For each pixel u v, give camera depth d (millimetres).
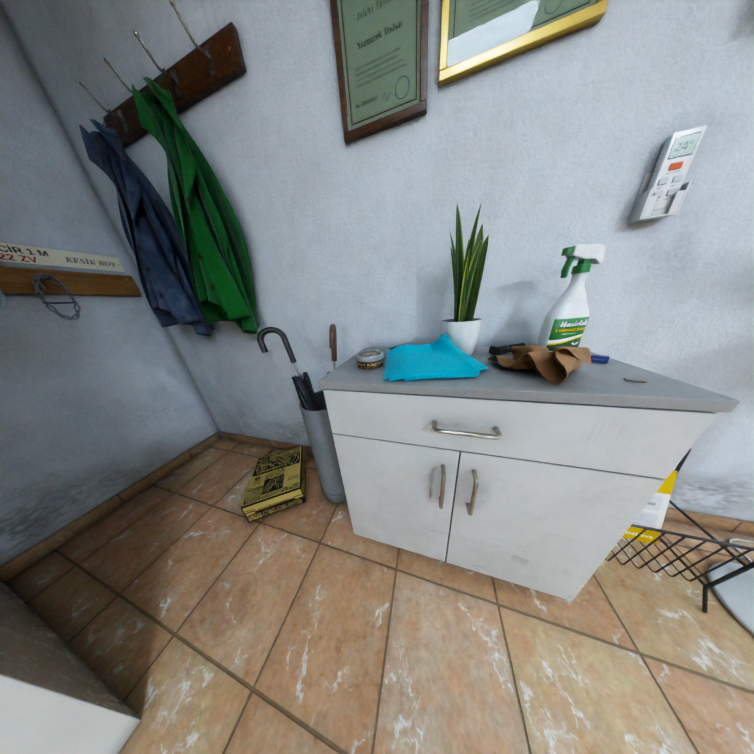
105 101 737
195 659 541
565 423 353
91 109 765
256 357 1059
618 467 357
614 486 374
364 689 478
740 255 456
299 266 779
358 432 517
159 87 574
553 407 348
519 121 471
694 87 389
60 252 838
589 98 429
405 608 598
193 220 665
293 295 840
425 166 552
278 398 1145
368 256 690
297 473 998
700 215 450
